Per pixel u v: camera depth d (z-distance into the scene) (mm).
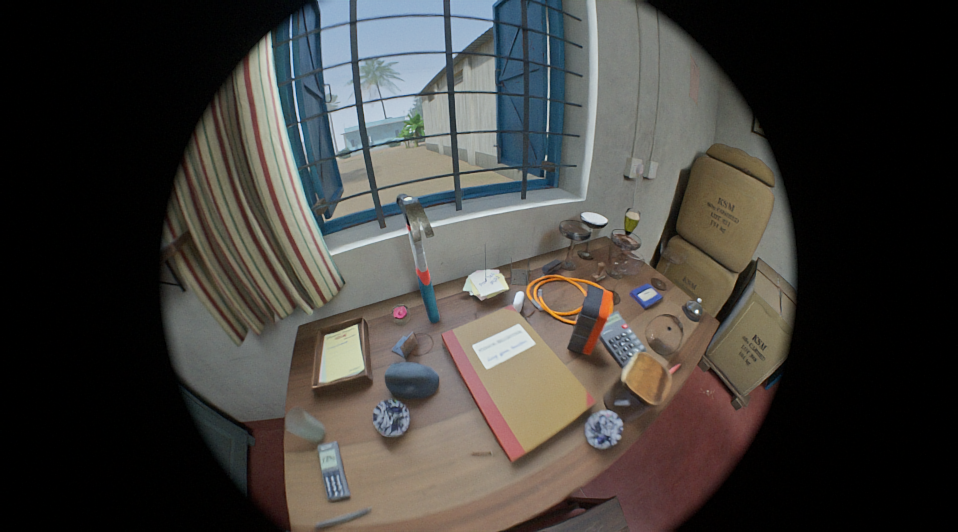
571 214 797
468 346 484
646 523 406
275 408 730
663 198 1050
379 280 630
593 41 408
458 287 691
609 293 411
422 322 582
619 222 965
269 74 177
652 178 839
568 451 308
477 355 464
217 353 442
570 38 471
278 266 365
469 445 335
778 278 668
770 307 493
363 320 539
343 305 620
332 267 508
